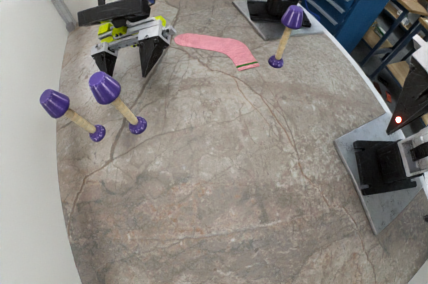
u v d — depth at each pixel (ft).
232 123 1.262
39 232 0.711
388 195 1.086
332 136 1.267
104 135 1.188
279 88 1.385
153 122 1.242
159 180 1.110
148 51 0.883
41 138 0.987
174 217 1.039
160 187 1.096
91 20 0.703
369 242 1.002
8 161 0.647
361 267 0.941
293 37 1.629
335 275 0.931
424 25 2.846
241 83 1.383
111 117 1.244
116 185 1.081
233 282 0.920
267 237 1.020
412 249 0.963
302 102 1.353
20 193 0.676
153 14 1.696
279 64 1.426
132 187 1.085
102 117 1.242
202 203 1.077
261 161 1.180
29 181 0.774
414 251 0.955
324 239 1.017
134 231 0.993
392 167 0.997
